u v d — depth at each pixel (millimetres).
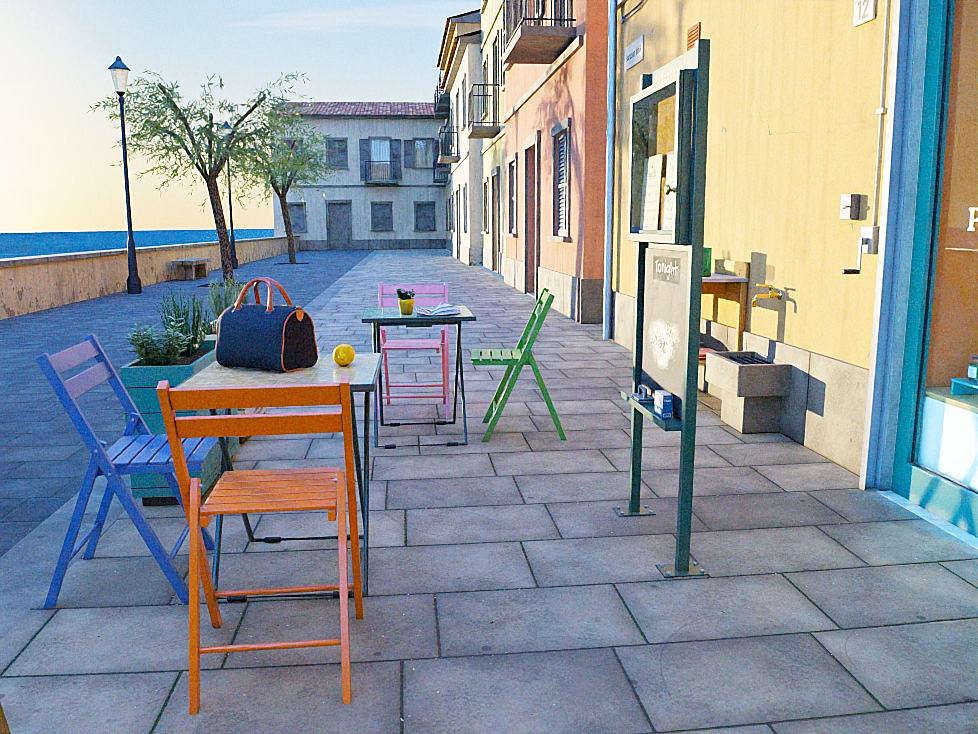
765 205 4703
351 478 2070
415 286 5122
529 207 13699
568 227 10291
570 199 10216
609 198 7937
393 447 4260
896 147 3296
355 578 2292
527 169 13579
